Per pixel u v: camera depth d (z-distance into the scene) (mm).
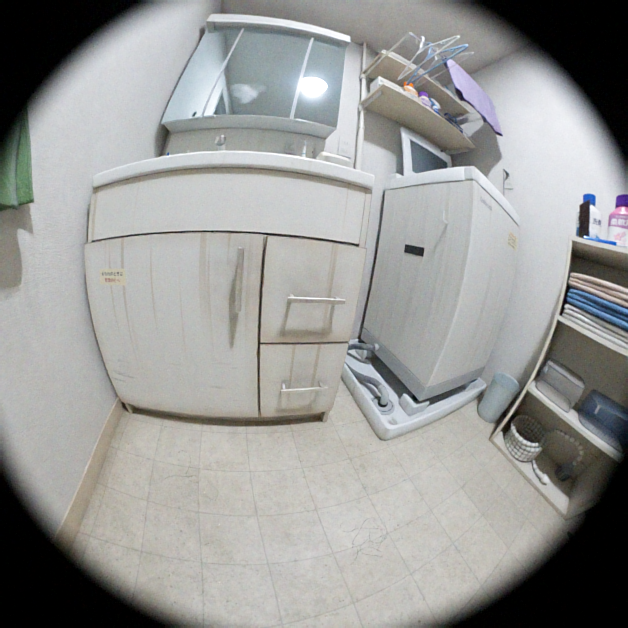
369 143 837
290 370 544
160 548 119
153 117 383
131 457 327
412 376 726
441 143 835
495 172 631
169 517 213
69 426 176
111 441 331
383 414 706
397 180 793
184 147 612
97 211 275
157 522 181
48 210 128
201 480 369
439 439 574
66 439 148
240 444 536
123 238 320
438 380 653
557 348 375
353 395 821
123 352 402
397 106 625
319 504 368
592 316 165
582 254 218
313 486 427
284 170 386
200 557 141
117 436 364
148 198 323
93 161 215
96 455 229
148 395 463
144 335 409
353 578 136
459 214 505
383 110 705
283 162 372
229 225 403
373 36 377
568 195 238
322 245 453
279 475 452
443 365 627
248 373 516
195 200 362
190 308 424
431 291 662
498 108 373
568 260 245
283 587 114
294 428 641
